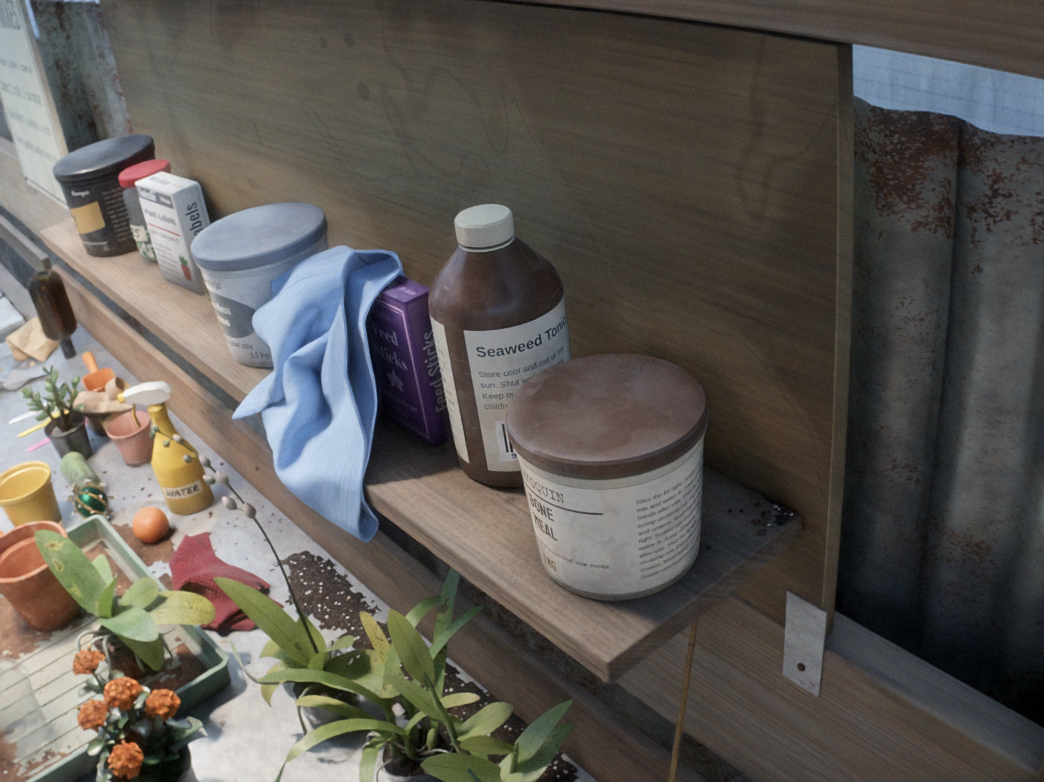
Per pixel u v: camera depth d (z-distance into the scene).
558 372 0.734
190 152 1.462
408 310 0.832
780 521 0.756
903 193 0.693
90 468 1.901
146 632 1.302
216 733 1.360
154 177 1.251
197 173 1.474
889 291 0.738
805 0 0.565
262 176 1.289
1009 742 0.700
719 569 0.724
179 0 1.266
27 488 1.836
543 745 1.021
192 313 1.211
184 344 1.144
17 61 2.063
